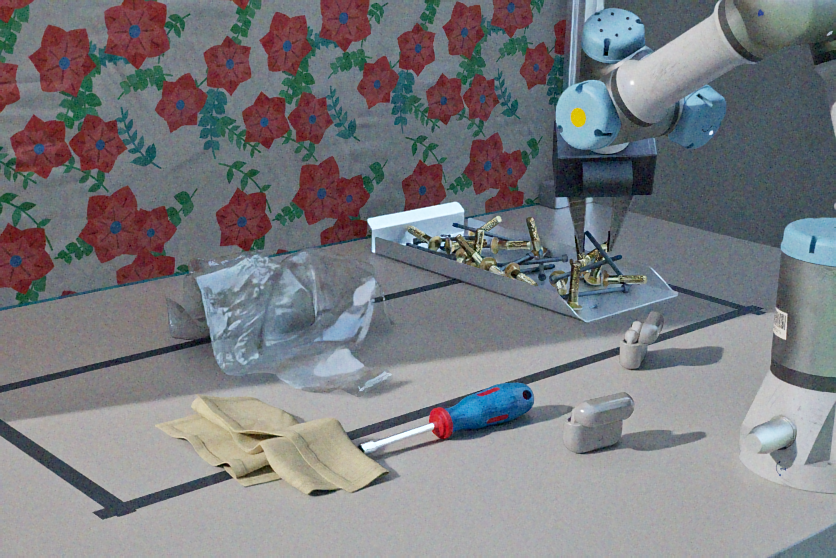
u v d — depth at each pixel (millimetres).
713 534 1029
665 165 2362
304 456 1116
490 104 1948
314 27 1711
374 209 1848
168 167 1618
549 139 2047
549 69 2012
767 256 1804
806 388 1105
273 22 1669
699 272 1723
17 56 1461
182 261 1662
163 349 1404
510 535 1021
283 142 1721
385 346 1427
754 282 1685
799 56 2558
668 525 1042
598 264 1626
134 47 1551
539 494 1090
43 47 1478
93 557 975
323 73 1738
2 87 1458
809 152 2657
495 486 1103
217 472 1118
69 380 1313
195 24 1597
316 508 1058
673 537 1023
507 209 2022
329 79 1746
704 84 1200
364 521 1039
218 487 1091
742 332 1496
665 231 1923
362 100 1790
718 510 1069
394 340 1446
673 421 1244
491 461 1150
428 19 1833
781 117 2565
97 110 1538
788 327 1107
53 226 1536
